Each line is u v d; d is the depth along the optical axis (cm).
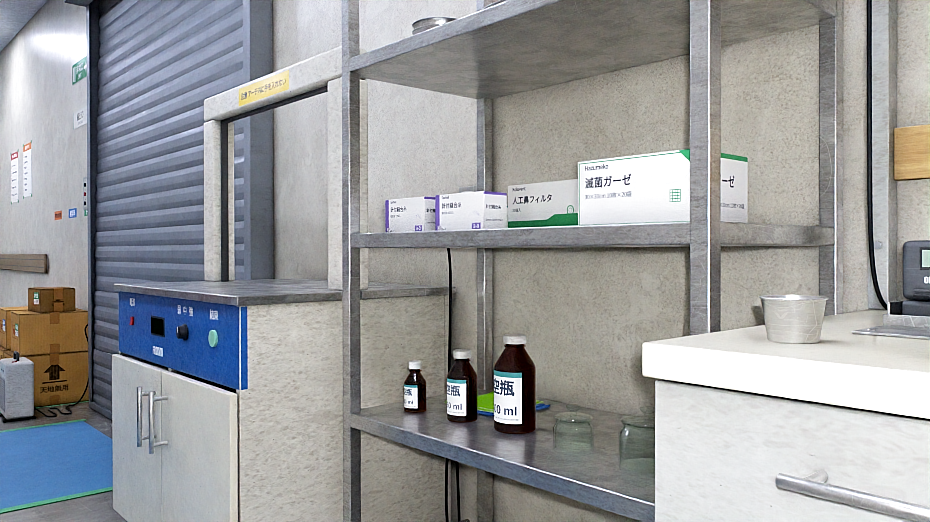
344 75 154.8
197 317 169.3
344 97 154.8
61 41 499.9
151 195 352.1
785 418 64.6
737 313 134.3
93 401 417.3
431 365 186.8
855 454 60.2
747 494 67.3
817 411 62.5
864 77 117.8
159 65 347.0
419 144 204.6
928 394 54.5
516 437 133.9
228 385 156.7
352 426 153.7
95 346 417.7
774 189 128.9
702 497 70.7
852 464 60.4
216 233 225.5
